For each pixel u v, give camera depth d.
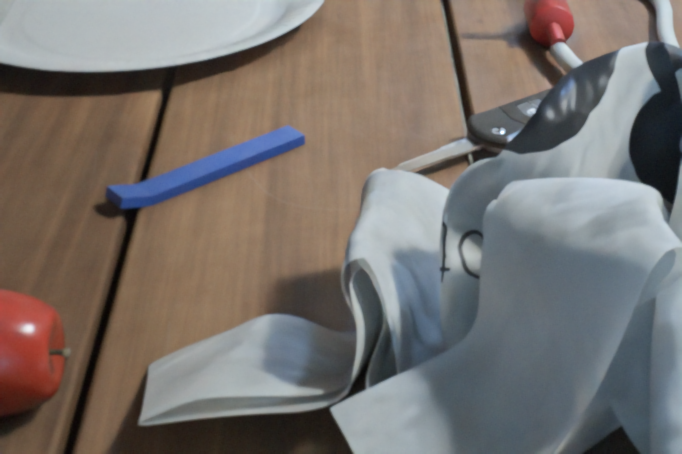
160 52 0.729
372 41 0.753
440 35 0.764
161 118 0.691
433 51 0.742
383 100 0.683
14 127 0.646
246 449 0.439
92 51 0.728
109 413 0.454
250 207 0.582
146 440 0.442
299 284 0.528
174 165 0.615
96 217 0.571
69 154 0.622
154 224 0.567
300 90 0.692
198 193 0.592
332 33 0.762
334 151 0.631
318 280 0.531
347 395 0.466
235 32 0.757
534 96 0.662
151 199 0.579
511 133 0.624
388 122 0.661
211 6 0.792
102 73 0.705
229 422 0.451
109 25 0.762
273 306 0.514
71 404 0.462
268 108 0.672
